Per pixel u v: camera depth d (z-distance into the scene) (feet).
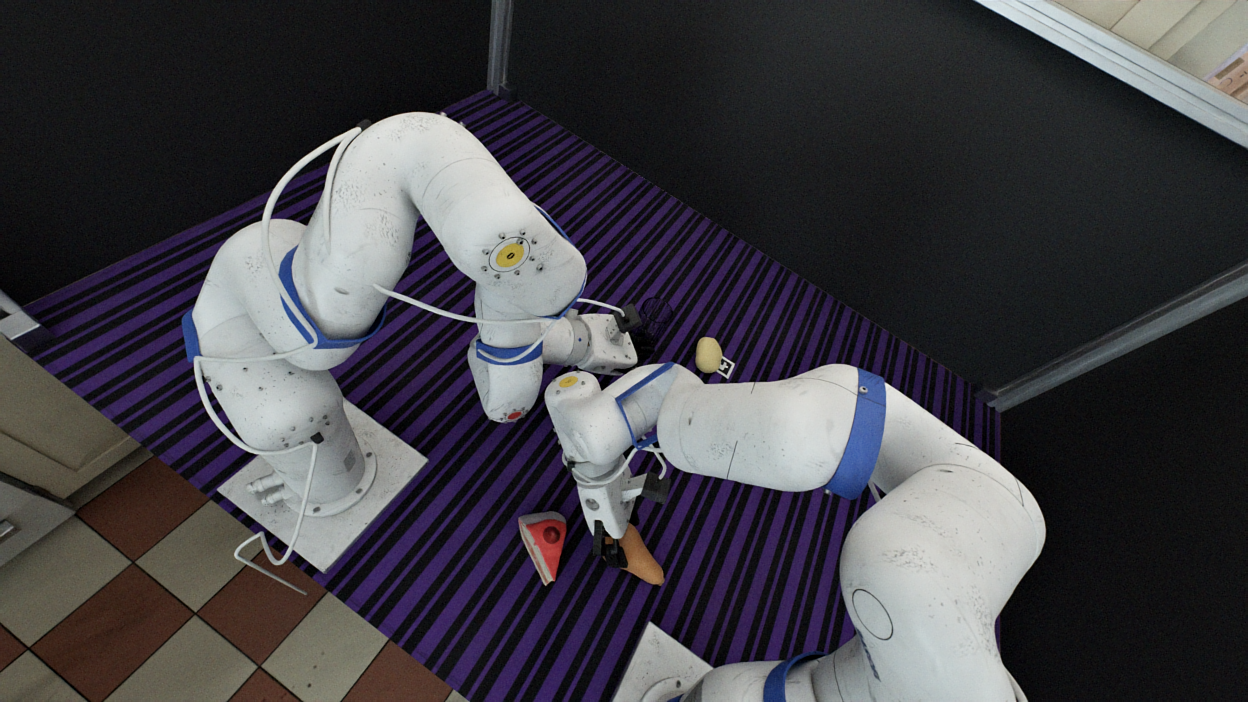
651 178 4.493
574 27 3.941
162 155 2.577
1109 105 2.703
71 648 3.480
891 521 0.960
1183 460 2.613
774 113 3.601
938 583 0.843
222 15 2.448
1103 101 2.705
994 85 2.890
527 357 2.068
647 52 3.778
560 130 4.582
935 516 0.957
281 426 1.539
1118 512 2.754
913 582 0.849
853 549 0.964
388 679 3.876
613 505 2.186
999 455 3.817
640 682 2.242
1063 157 2.943
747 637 2.529
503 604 2.301
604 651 2.311
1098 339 3.450
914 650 0.836
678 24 3.539
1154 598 2.361
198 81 2.524
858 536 0.976
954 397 4.051
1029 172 3.071
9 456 3.154
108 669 3.474
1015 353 3.850
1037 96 2.827
